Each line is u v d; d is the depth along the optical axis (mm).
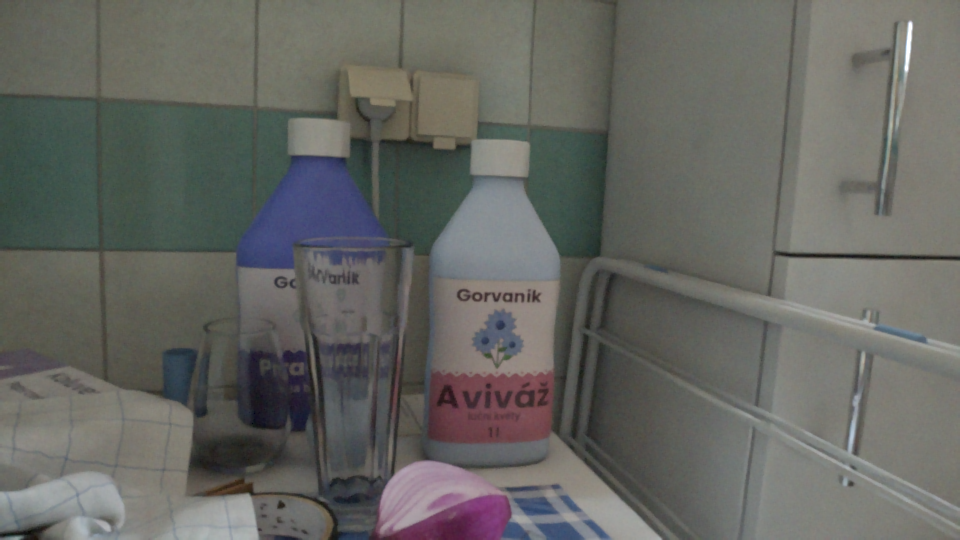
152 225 653
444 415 504
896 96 439
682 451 613
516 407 508
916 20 487
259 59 658
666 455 640
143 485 406
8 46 596
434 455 512
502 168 490
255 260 541
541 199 760
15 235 620
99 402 437
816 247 489
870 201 497
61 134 619
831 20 466
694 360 597
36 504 317
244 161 668
